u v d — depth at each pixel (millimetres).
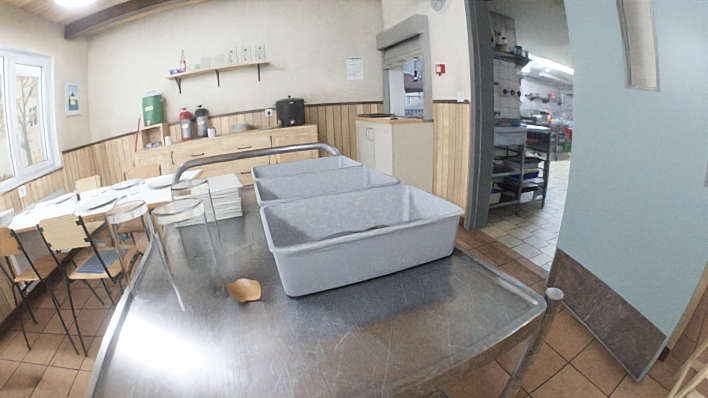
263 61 2805
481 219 2424
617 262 924
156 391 174
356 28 3213
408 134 2666
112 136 2651
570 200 1288
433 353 233
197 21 2601
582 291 1165
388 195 501
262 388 200
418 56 2541
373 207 496
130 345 220
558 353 1006
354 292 334
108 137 2632
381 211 503
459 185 2474
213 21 2669
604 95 916
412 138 2691
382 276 364
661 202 657
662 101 577
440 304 300
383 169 2946
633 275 808
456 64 2175
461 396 929
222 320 282
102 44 2206
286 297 327
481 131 2138
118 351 207
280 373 218
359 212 488
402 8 2755
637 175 791
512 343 241
